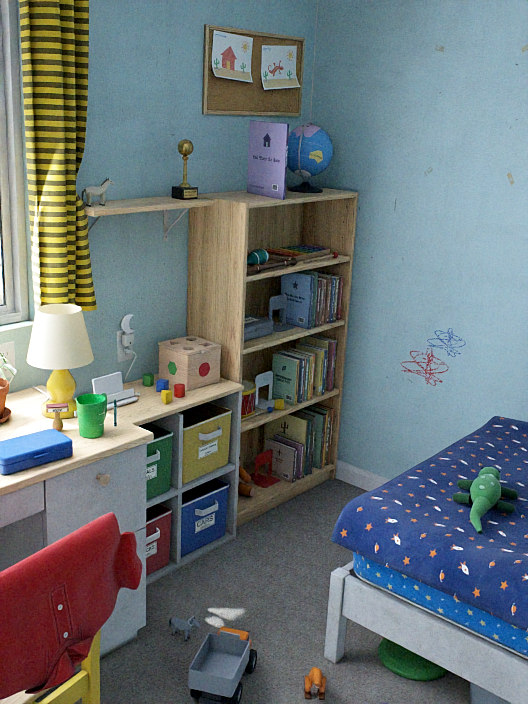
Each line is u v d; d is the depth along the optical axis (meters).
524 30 2.766
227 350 3.000
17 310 2.619
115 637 2.412
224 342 3.002
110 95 2.617
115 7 2.555
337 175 3.374
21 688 1.548
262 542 3.125
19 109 2.440
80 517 2.196
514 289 2.970
